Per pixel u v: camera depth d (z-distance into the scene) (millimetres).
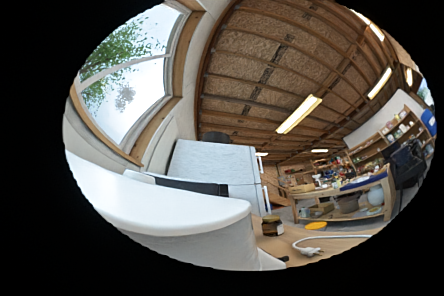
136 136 413
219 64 1123
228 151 943
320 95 1548
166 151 663
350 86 1436
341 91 1575
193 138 1885
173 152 748
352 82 1340
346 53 800
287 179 4705
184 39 376
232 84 1437
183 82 719
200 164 757
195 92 1226
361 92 1535
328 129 2845
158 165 515
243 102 1634
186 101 984
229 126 2272
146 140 446
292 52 991
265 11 342
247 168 864
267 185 4189
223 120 2128
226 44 864
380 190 423
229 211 50
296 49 926
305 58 1060
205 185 256
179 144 821
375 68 782
